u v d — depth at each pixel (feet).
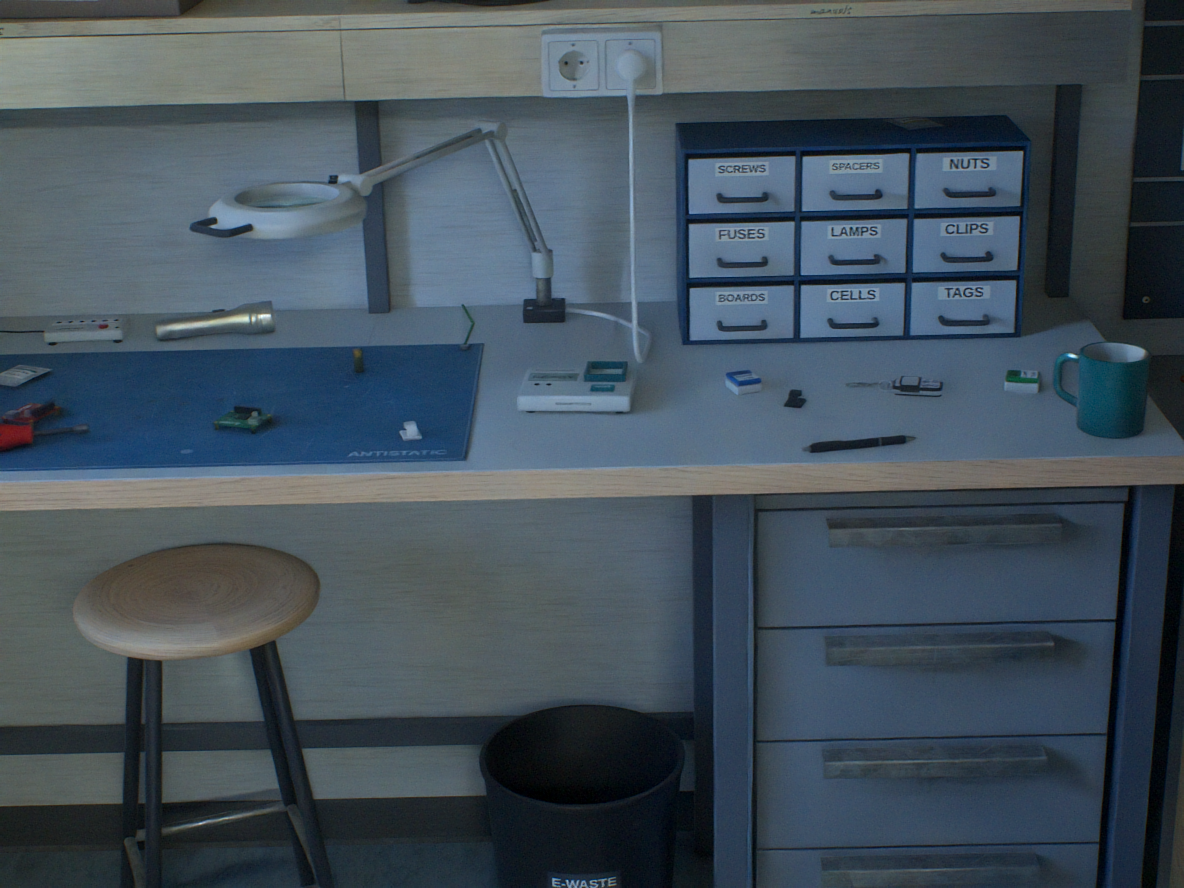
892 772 8.098
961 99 9.253
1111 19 8.313
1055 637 8.009
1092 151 9.342
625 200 9.417
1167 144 9.265
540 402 8.097
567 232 9.471
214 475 7.584
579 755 9.724
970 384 8.353
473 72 8.381
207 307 9.595
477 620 10.188
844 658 7.915
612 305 9.530
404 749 10.450
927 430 7.857
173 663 10.268
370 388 8.458
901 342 8.900
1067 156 9.233
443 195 9.405
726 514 7.744
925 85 8.408
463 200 9.414
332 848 10.586
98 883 10.326
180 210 9.426
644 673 10.298
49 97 8.412
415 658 10.263
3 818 10.572
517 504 9.963
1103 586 7.931
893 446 7.703
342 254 9.505
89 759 10.464
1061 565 7.898
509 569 10.088
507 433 7.935
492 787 9.005
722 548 7.795
